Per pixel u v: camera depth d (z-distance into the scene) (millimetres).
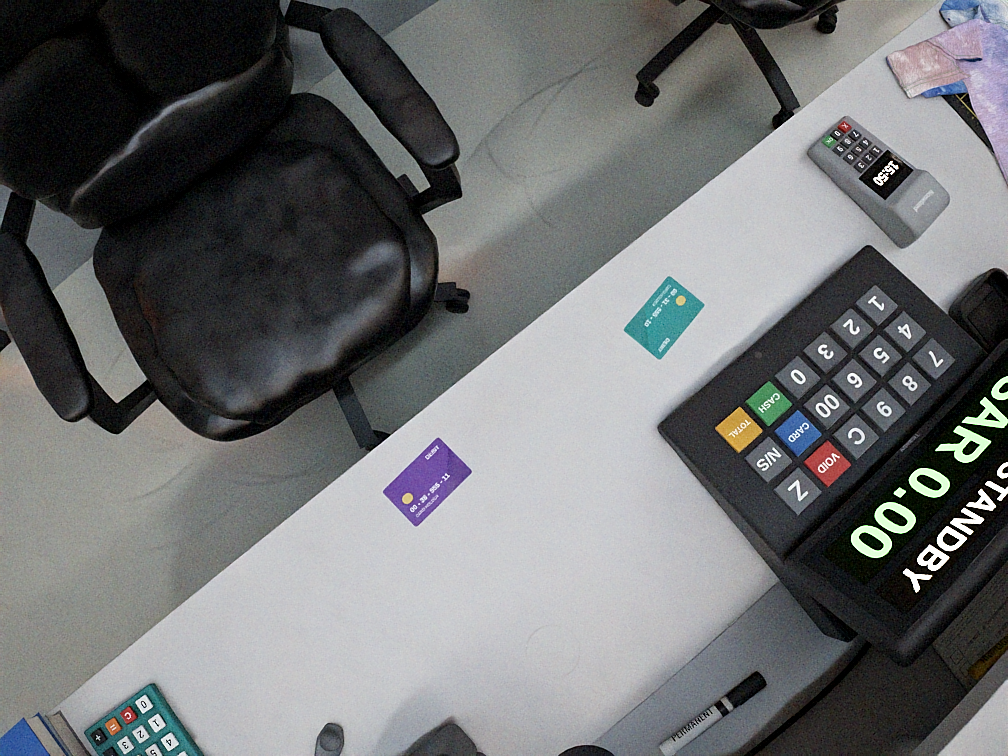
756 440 769
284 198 1138
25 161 888
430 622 784
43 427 1592
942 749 464
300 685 770
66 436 1588
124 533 1546
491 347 1621
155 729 740
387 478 814
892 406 754
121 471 1573
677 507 806
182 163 1079
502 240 1668
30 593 1518
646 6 1791
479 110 1733
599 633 780
